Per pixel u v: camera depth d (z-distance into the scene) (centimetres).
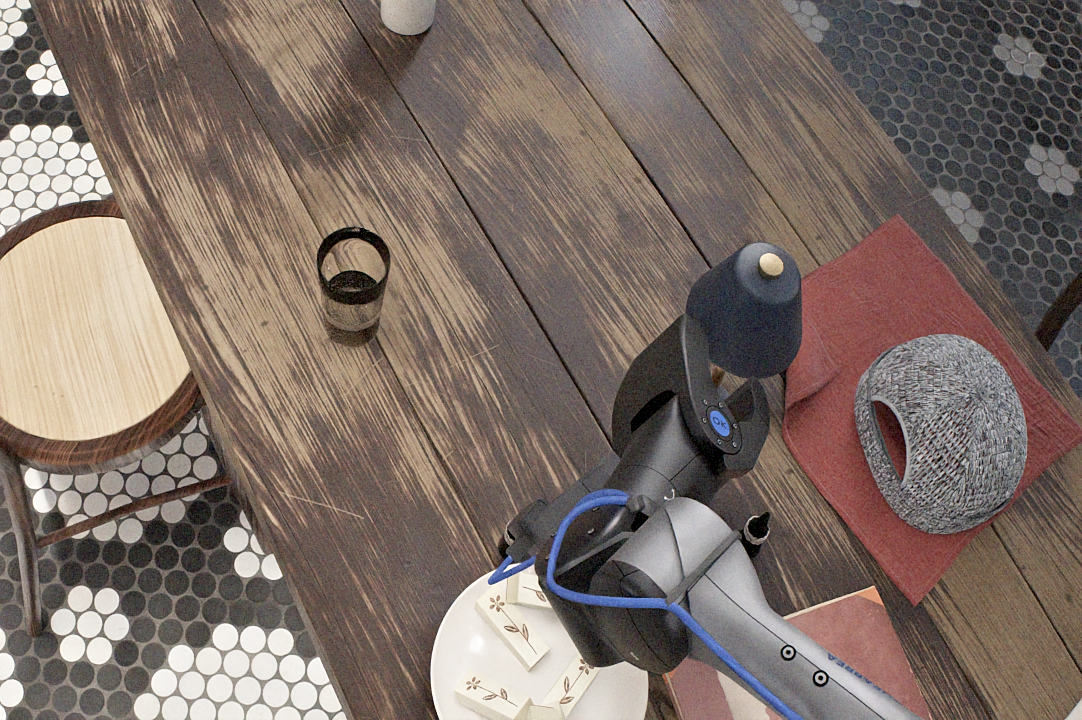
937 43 242.8
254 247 126.9
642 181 130.1
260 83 136.2
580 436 117.5
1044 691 106.3
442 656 107.3
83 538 198.0
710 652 60.5
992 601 110.0
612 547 67.3
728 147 132.2
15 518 163.1
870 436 113.3
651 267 125.5
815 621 107.6
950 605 109.9
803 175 130.6
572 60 137.5
